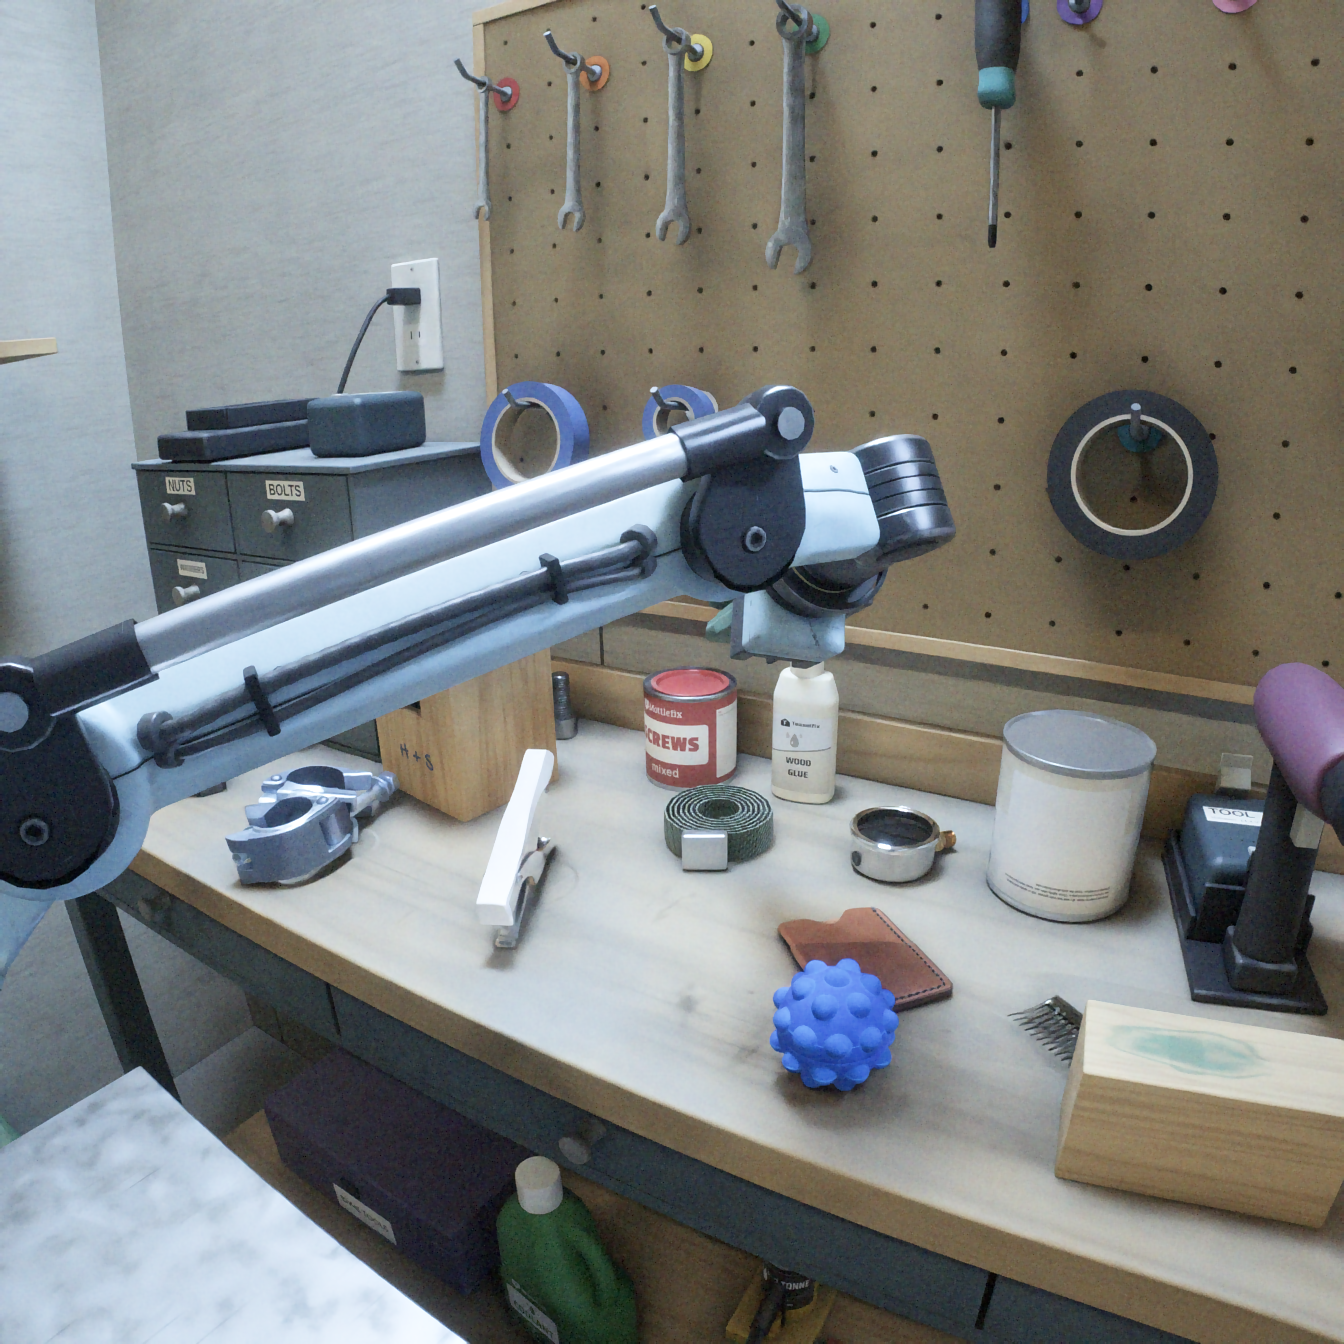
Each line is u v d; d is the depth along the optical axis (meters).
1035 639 0.708
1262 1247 0.348
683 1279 0.992
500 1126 0.605
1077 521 0.599
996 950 0.580
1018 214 0.618
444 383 0.972
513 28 0.775
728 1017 0.530
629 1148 0.537
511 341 0.882
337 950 0.593
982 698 0.769
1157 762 0.705
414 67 0.871
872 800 0.791
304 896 0.654
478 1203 0.971
